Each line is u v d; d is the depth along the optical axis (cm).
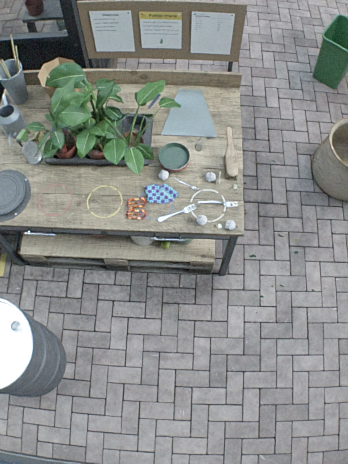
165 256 273.2
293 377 272.5
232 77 250.0
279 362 276.4
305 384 270.5
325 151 301.6
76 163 233.6
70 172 236.9
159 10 208.5
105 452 255.0
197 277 298.1
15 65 238.5
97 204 229.7
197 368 275.5
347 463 249.2
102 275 298.7
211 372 274.5
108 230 226.0
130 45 231.8
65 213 227.8
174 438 258.9
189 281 297.1
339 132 318.4
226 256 262.7
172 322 286.7
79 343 281.2
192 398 268.3
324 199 319.9
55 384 266.8
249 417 263.3
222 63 368.5
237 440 257.9
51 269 300.0
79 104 197.2
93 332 284.0
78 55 264.4
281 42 379.6
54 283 296.3
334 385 269.7
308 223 312.7
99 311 289.4
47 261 284.9
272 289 294.7
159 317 288.1
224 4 202.8
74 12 232.3
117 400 267.7
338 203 318.6
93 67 299.7
